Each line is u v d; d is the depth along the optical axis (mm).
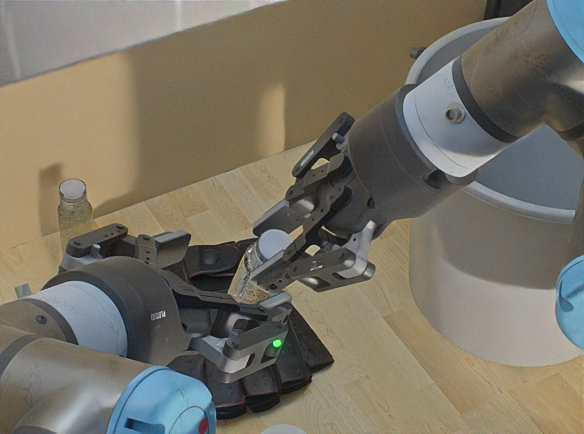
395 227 1410
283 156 1482
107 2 131
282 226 923
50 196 1342
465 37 1262
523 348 1251
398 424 1227
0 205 1314
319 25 1384
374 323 1313
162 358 757
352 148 822
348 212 840
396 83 1513
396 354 1286
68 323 694
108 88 1287
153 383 596
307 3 1354
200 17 139
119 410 587
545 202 1410
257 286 903
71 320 696
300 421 1223
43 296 706
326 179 873
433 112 787
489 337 1250
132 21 134
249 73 1376
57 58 132
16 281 1329
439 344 1298
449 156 793
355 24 1412
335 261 823
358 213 830
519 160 1385
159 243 862
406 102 808
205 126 1394
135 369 607
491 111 767
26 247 1363
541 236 1121
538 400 1254
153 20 136
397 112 801
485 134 778
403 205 818
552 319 1213
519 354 1259
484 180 1398
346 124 897
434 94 789
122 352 725
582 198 745
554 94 751
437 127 787
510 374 1275
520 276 1168
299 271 850
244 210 1418
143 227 1392
